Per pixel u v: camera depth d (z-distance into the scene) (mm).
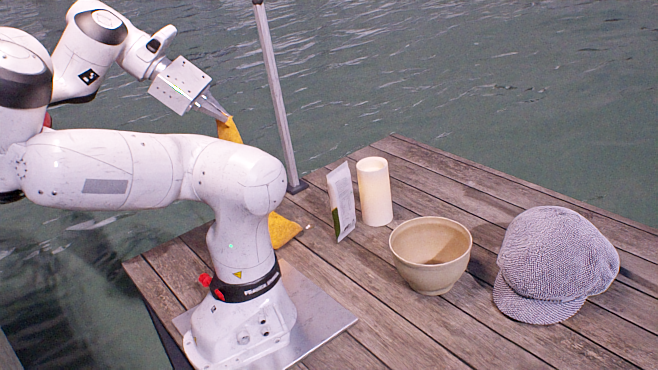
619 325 908
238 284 905
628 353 856
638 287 980
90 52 932
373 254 1172
